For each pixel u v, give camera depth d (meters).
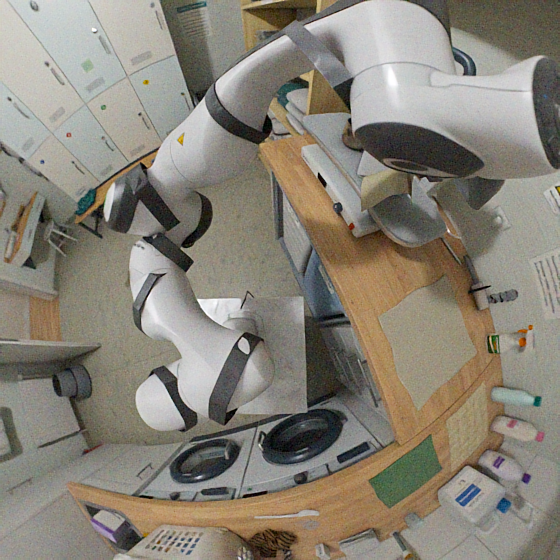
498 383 0.417
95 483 0.355
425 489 0.328
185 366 0.225
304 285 1.341
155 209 0.245
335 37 0.064
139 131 1.019
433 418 0.412
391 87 0.063
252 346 0.243
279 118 0.840
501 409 0.382
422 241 0.411
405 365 0.457
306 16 0.363
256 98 0.147
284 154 0.627
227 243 1.523
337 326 0.876
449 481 0.314
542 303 0.239
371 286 0.511
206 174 0.199
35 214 0.869
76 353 1.137
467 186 0.276
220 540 0.235
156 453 0.842
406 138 0.081
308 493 0.362
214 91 0.125
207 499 0.425
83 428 1.000
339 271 0.520
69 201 1.355
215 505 0.347
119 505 0.268
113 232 1.570
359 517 0.317
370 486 0.360
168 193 0.249
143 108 0.845
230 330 0.272
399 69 0.051
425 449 0.382
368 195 0.392
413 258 0.534
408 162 0.104
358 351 0.654
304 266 1.201
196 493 0.467
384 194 0.329
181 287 0.281
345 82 0.083
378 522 0.299
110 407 1.153
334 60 0.074
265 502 0.351
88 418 1.082
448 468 0.344
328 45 0.077
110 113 0.693
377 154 0.114
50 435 0.531
